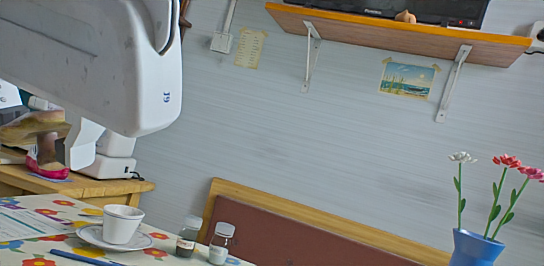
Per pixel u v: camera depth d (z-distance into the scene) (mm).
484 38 1060
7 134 288
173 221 1541
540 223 1203
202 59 1548
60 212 955
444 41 1131
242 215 1402
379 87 1347
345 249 1294
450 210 1267
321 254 1315
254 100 1476
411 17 1176
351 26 1194
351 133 1366
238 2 1518
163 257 832
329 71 1401
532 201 1211
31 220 859
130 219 804
